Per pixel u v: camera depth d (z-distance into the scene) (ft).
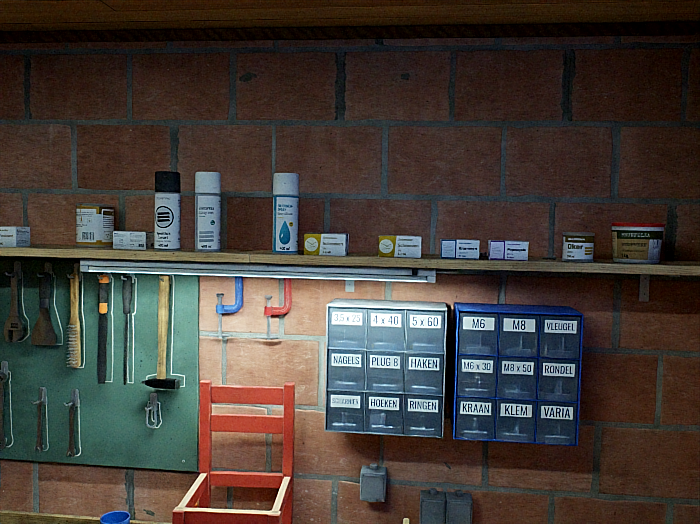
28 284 6.064
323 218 5.776
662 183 5.419
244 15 5.385
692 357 5.480
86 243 5.570
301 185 5.774
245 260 5.058
